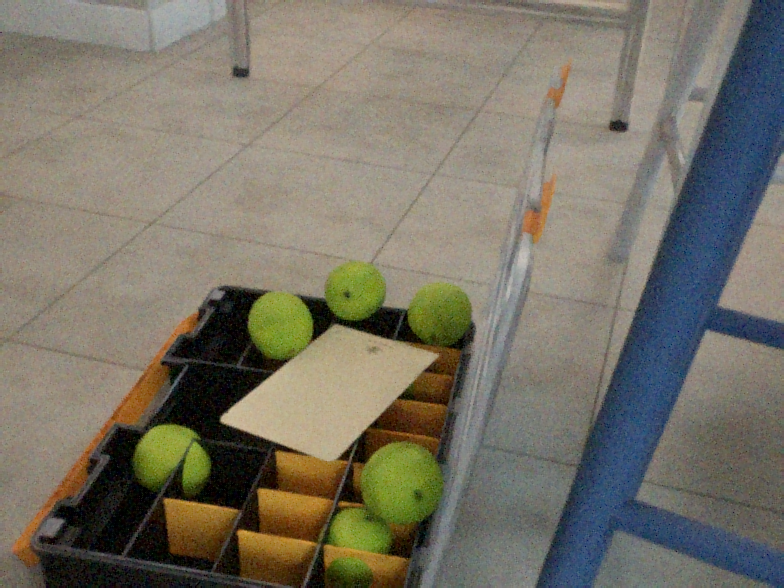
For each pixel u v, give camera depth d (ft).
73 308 3.882
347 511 2.616
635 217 4.250
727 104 1.426
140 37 6.810
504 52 7.212
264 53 6.956
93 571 2.484
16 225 4.484
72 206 4.681
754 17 1.380
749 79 1.395
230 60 6.424
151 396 3.260
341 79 6.524
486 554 2.809
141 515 2.884
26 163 5.097
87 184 4.906
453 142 5.613
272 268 4.233
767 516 2.999
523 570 2.762
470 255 4.411
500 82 6.599
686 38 3.762
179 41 7.116
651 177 4.120
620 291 4.176
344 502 2.671
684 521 1.729
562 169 5.324
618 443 1.684
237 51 6.405
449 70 6.787
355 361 3.203
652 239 4.621
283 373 3.151
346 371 3.150
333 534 2.567
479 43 7.394
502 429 3.316
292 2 8.234
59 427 3.234
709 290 1.545
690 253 1.513
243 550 2.594
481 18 8.027
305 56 6.936
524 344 3.784
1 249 4.280
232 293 3.630
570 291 4.160
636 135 5.816
